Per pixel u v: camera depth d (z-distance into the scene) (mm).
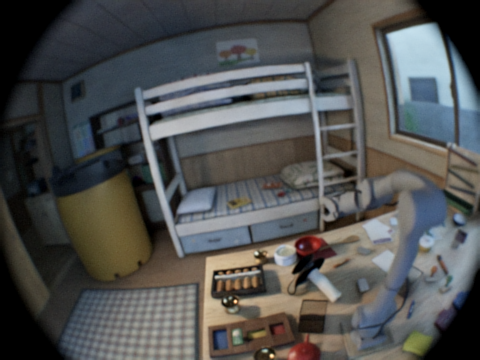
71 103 2529
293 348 473
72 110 2566
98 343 1158
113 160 1963
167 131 1918
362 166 2177
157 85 2650
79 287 1831
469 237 627
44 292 1520
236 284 801
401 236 294
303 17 2398
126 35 1945
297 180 2380
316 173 2410
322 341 512
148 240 2449
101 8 1128
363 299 617
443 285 485
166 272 2087
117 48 2238
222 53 2602
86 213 1751
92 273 1962
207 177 3099
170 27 2157
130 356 1099
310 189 2404
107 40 1853
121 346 1178
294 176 2458
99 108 2632
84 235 1788
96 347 1113
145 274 2072
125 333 1314
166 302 1676
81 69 2372
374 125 1872
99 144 2635
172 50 2518
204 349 551
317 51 2581
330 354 459
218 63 2644
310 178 2374
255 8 2033
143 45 2419
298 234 2387
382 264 737
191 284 1883
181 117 1935
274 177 2971
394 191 364
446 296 449
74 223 1739
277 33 2562
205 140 2946
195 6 1739
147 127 1873
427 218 241
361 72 1813
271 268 890
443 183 1088
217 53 2597
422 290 536
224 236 2288
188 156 2987
